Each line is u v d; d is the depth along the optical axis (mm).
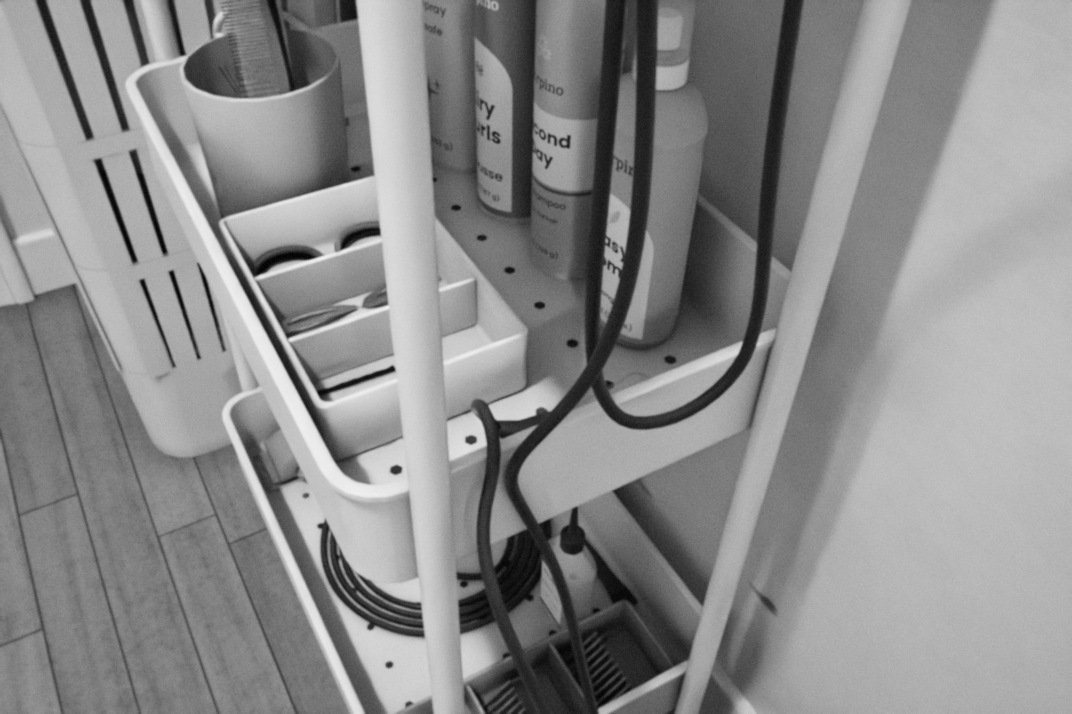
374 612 741
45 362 1083
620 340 522
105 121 709
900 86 406
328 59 571
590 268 313
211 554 903
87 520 927
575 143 503
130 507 940
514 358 479
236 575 887
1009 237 383
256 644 837
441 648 434
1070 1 328
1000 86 363
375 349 503
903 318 450
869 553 532
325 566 769
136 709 790
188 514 936
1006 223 382
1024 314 388
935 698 521
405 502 378
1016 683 461
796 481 572
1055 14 334
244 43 557
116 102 1036
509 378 487
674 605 709
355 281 539
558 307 548
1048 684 443
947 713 516
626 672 707
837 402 514
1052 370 385
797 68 457
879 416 487
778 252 516
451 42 583
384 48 236
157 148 540
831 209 377
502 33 520
